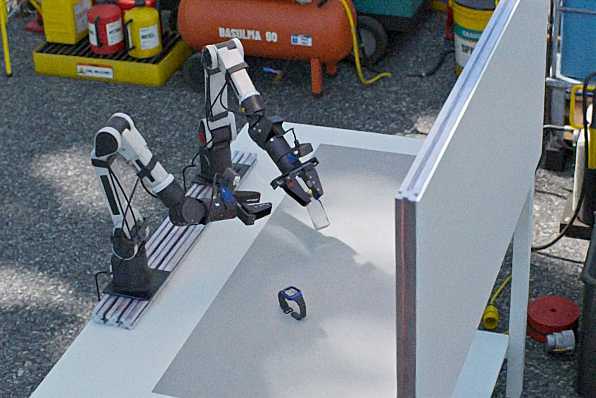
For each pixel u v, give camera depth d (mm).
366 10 6284
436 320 2539
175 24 6600
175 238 3355
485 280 3042
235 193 3129
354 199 3538
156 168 2986
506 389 4108
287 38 5931
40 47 6492
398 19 6251
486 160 2843
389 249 3316
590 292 3920
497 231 3117
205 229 3430
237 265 3287
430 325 2489
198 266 3293
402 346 2426
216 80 3436
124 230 3055
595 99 4595
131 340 3035
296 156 3172
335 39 5883
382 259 3278
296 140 3169
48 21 6422
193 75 6164
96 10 6262
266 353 2968
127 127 2978
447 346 2690
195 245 3379
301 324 3058
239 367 2928
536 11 3284
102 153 2958
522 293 3903
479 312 3022
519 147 3284
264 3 5955
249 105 3251
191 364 2945
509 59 2970
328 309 3105
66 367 2956
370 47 6312
